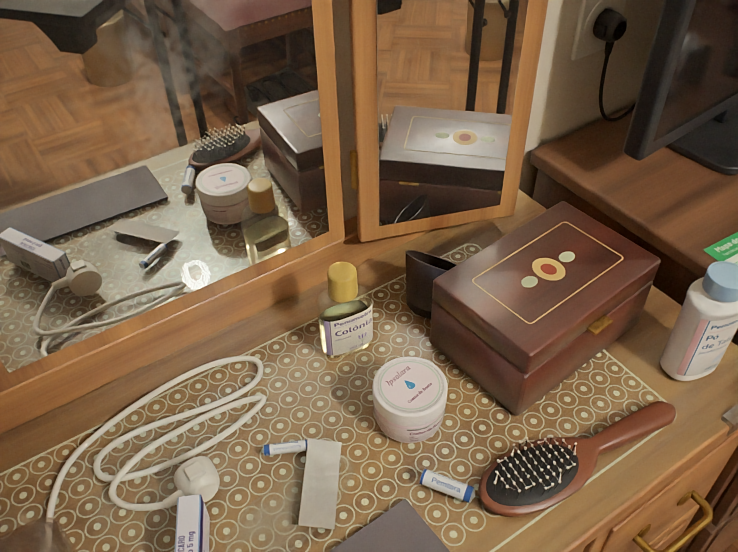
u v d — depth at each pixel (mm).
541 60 887
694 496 773
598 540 669
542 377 685
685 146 942
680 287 858
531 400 700
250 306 800
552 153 957
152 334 739
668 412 685
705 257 805
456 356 740
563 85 942
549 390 719
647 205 874
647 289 745
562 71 924
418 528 618
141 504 626
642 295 745
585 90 977
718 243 820
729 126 975
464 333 706
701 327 672
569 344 685
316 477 649
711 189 894
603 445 662
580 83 961
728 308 657
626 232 896
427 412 648
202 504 601
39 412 713
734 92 902
